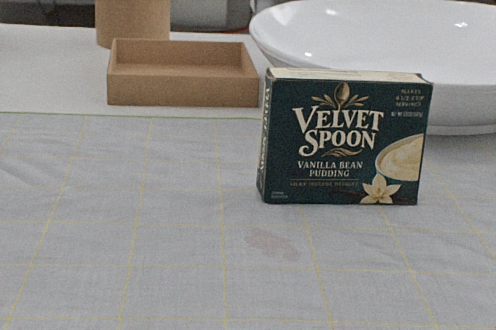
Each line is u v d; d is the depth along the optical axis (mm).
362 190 561
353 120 542
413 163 559
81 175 590
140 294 442
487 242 524
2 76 813
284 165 548
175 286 452
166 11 944
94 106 741
